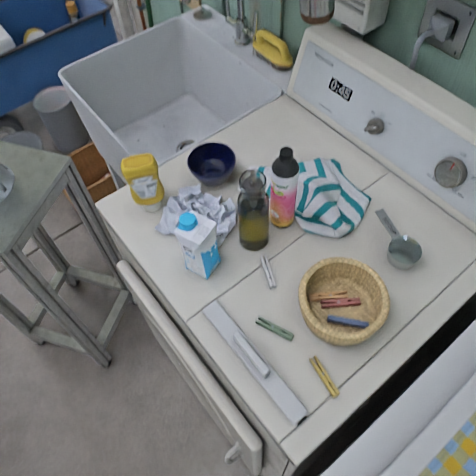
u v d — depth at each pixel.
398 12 1.016
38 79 2.222
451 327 1.516
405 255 0.900
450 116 0.894
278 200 0.869
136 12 2.159
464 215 0.933
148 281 0.980
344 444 1.535
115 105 1.604
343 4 1.023
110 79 1.528
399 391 1.631
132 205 0.999
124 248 1.008
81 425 1.597
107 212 0.990
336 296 0.837
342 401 0.745
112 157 1.450
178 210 0.962
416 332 0.809
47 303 1.227
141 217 0.979
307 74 1.124
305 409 0.730
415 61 0.962
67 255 2.016
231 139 1.109
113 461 1.526
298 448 0.706
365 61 1.004
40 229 1.588
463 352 0.785
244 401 0.770
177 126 1.681
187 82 1.743
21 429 1.592
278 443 0.723
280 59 1.329
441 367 0.771
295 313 0.837
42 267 1.984
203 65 1.596
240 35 1.407
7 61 2.062
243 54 1.409
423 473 0.655
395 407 0.736
